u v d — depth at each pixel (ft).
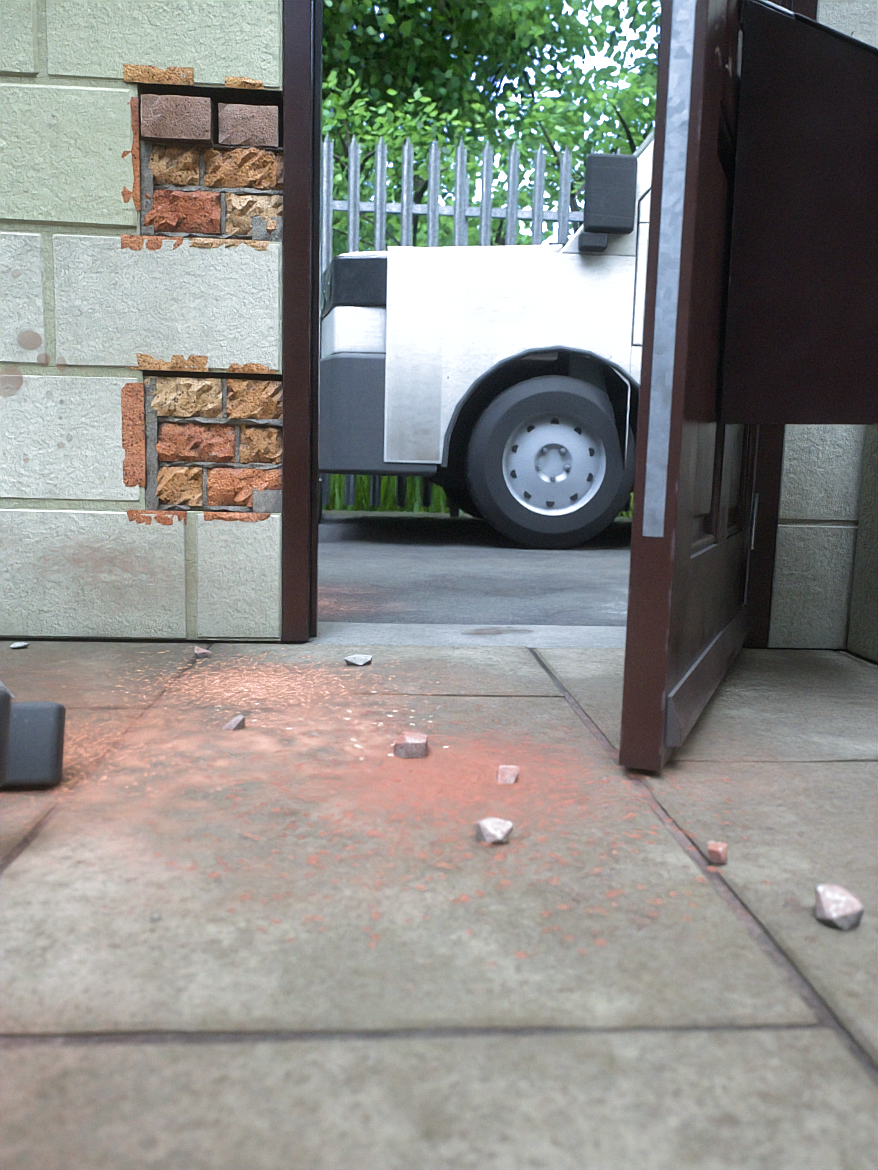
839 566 5.311
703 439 3.439
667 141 2.776
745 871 2.347
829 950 1.966
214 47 4.711
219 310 4.893
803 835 2.598
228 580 5.103
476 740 3.437
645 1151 1.376
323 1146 1.374
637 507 2.945
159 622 5.108
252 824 2.577
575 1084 1.520
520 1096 1.490
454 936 1.997
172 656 4.756
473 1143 1.387
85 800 2.709
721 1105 1.477
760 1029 1.717
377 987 1.795
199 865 2.306
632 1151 1.376
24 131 4.698
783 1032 1.673
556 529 11.324
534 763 3.187
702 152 2.793
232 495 5.063
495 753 3.287
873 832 2.631
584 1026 1.705
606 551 11.489
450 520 17.072
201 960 1.870
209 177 4.832
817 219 3.352
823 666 4.896
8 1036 1.634
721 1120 1.444
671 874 2.332
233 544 5.077
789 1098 1.497
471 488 11.295
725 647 4.222
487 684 4.301
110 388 4.916
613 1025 1.710
